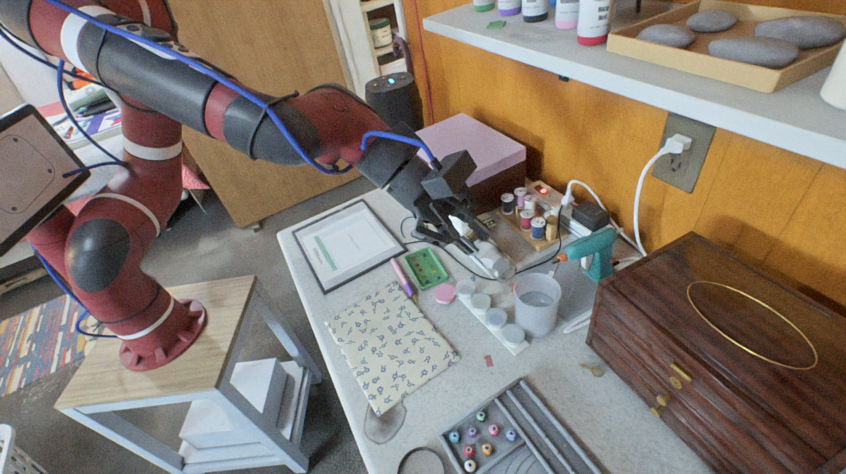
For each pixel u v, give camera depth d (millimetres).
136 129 767
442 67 1134
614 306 503
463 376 614
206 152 1986
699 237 539
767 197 517
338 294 788
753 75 317
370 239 884
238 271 2030
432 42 1123
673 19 448
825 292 505
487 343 649
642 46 392
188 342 943
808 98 299
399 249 845
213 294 1067
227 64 1822
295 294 1837
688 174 596
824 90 290
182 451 1214
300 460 1195
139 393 871
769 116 291
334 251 875
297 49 1924
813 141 270
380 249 854
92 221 729
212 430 1141
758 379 390
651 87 358
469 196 632
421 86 1317
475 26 585
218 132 486
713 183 573
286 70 1952
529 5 537
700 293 472
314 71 2015
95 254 722
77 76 699
